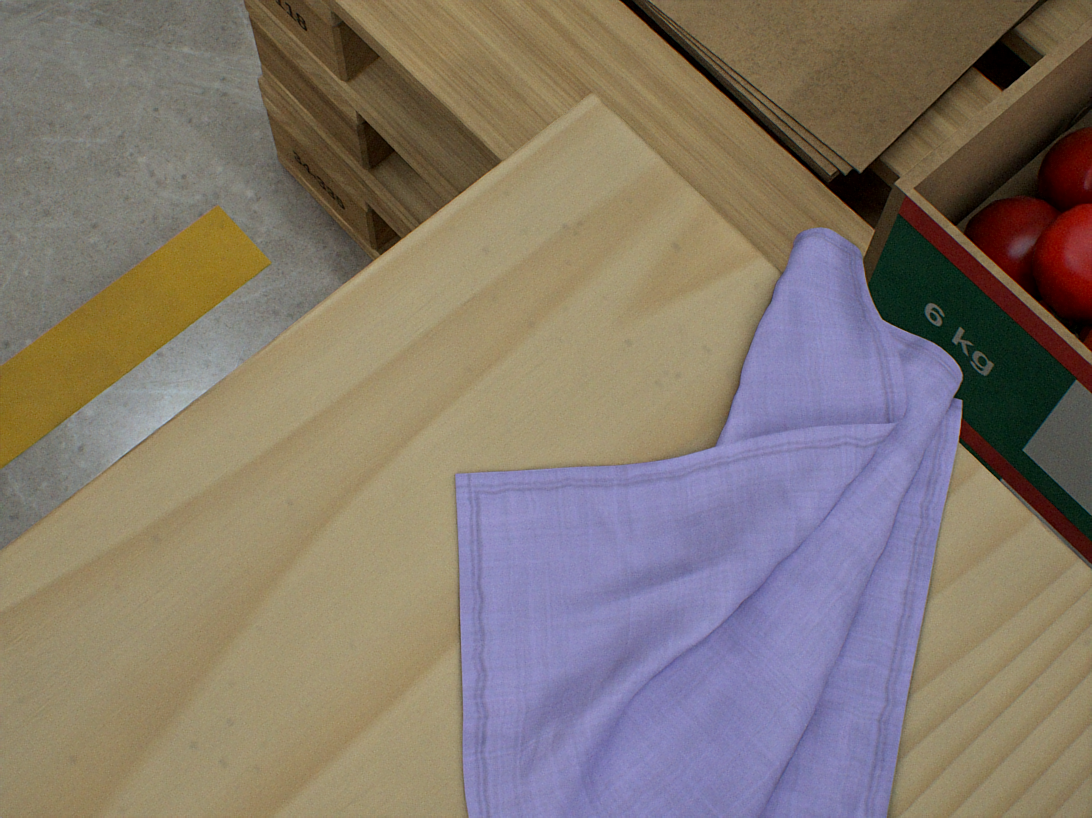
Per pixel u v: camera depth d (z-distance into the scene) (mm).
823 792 616
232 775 617
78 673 630
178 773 617
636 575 642
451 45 1207
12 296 1606
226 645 634
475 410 669
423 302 685
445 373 675
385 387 672
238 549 648
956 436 667
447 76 1197
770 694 618
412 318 683
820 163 1166
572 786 602
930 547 650
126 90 1687
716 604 620
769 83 1184
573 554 647
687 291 689
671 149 1179
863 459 644
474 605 639
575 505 654
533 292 688
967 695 632
